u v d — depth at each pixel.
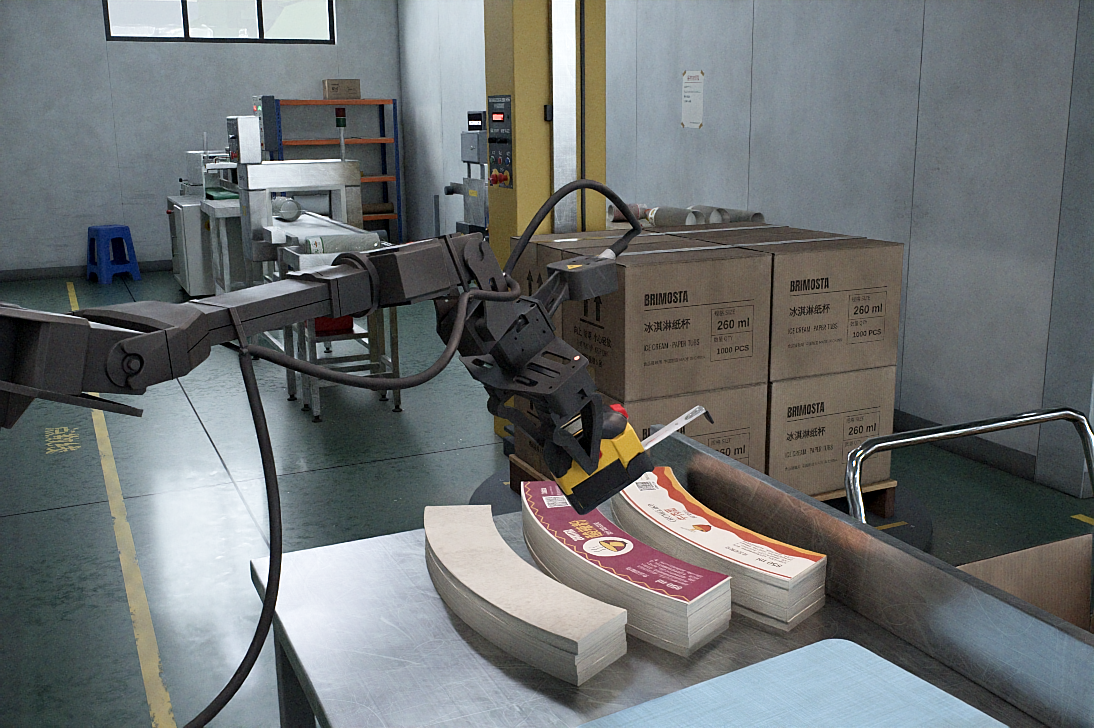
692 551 1.281
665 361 2.992
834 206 4.851
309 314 0.695
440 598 1.280
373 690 1.077
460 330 0.739
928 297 4.388
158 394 5.425
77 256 9.440
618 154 6.608
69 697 2.597
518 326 0.856
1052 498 3.834
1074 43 3.653
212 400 5.298
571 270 0.863
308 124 10.056
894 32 4.403
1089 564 1.795
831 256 3.166
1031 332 3.941
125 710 2.537
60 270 9.402
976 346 4.185
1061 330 3.822
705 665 1.118
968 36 4.060
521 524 1.507
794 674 1.092
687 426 3.067
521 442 3.673
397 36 10.245
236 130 5.288
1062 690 0.980
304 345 5.031
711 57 5.600
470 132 7.863
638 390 2.973
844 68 4.696
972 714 1.016
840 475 3.351
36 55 9.001
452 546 1.311
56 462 4.373
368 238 4.920
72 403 0.546
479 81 8.528
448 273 0.788
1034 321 3.924
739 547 1.267
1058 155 3.757
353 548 1.431
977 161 4.084
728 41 5.450
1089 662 0.950
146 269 9.700
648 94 6.211
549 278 0.875
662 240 3.418
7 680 2.680
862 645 1.155
